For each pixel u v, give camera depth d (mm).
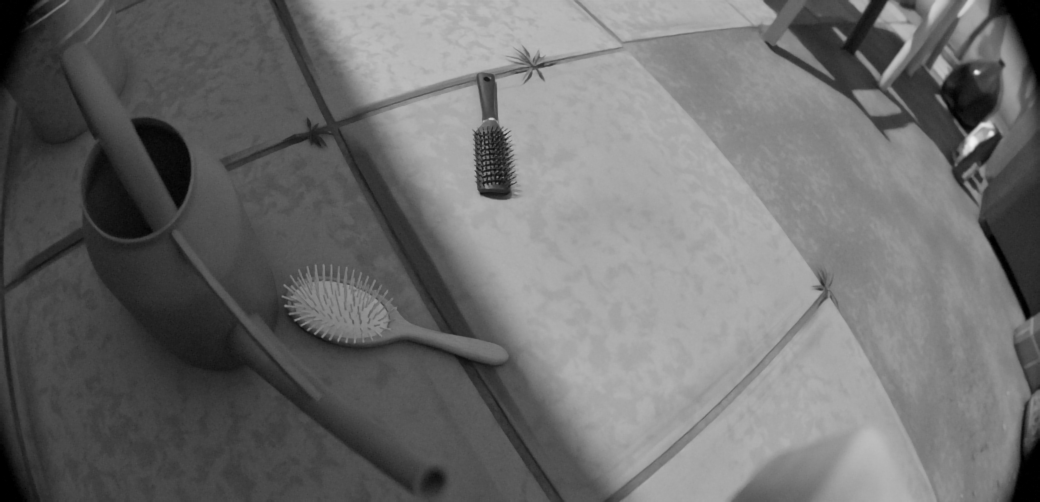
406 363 515
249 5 731
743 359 621
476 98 727
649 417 551
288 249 540
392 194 610
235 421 434
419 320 542
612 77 837
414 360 519
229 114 608
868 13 1195
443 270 578
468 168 658
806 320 689
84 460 347
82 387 384
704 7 1116
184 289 320
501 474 482
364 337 503
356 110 663
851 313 727
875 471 109
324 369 488
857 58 1375
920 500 574
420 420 490
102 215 369
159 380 425
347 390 485
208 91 619
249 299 405
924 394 693
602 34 904
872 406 641
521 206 649
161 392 420
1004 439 714
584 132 746
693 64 946
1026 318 1030
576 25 897
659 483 513
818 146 946
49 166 483
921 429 651
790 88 1039
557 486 489
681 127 818
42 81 392
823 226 812
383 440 241
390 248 575
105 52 487
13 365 351
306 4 760
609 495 495
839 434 130
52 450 333
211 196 340
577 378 554
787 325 669
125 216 421
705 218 725
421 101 698
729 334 634
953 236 1016
